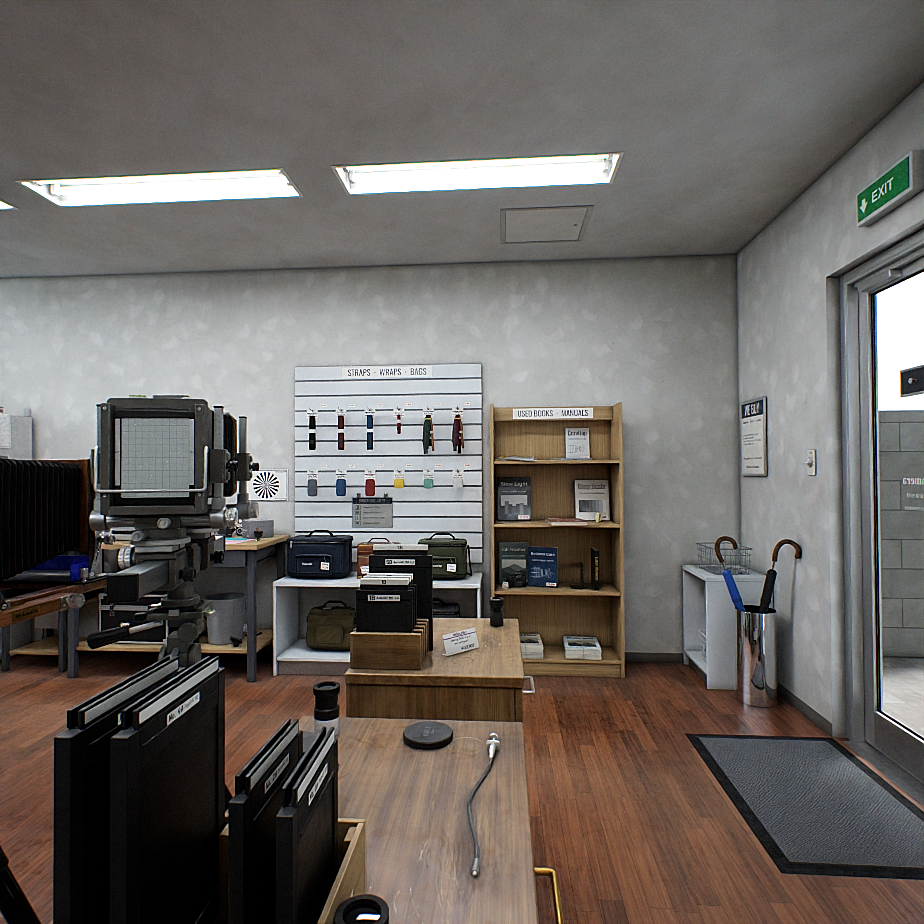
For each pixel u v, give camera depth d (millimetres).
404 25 1803
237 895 426
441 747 891
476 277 3862
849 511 2641
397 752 876
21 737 2720
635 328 3777
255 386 3969
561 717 2910
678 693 3214
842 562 2687
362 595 1266
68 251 3626
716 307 3740
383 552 1384
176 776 480
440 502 3844
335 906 458
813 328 2821
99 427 924
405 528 3850
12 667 3702
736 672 3120
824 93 2139
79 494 1067
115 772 414
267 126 2326
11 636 3863
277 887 410
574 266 3813
